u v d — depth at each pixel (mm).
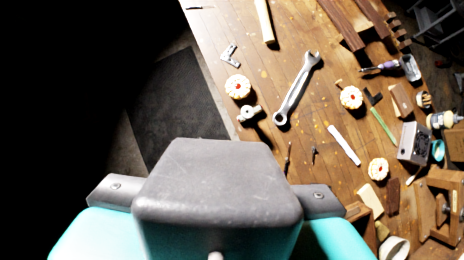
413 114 523
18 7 834
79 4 1601
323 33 555
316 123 533
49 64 1201
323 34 555
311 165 524
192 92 1451
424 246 458
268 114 539
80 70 1287
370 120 528
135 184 66
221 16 569
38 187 1435
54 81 1243
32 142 984
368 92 531
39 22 1460
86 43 1264
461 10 674
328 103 537
